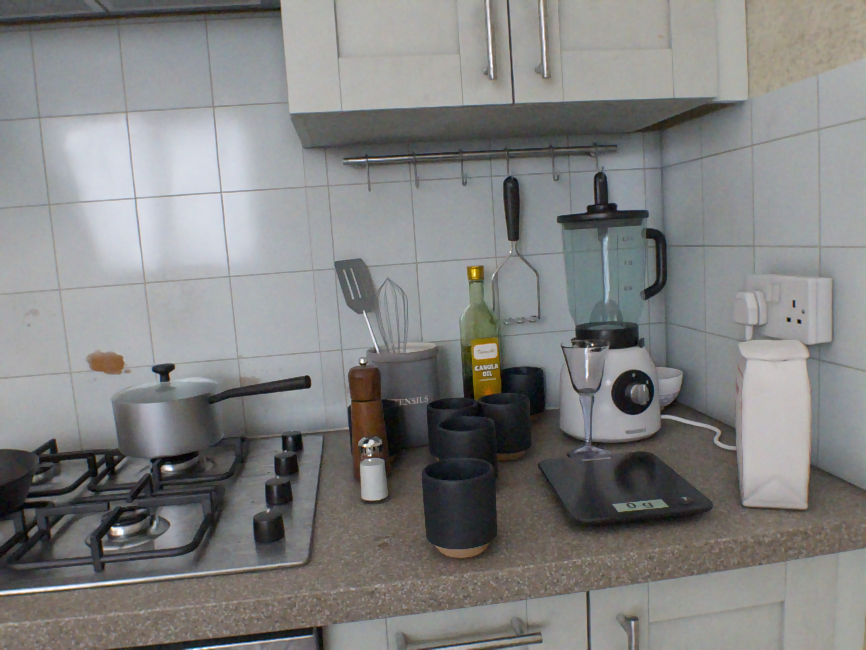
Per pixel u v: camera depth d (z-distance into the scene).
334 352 1.266
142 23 1.156
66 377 1.211
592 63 0.949
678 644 0.792
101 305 1.204
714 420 1.175
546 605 0.755
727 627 0.798
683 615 0.779
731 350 1.108
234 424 1.259
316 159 1.221
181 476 1.038
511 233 1.215
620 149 1.289
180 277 1.215
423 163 1.246
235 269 1.226
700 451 1.020
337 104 0.912
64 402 1.215
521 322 1.219
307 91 0.905
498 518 0.830
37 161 1.161
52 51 1.142
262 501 0.921
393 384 1.125
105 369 1.214
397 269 1.263
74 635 0.652
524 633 0.721
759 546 0.736
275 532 0.788
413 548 0.764
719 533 0.744
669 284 1.309
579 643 0.766
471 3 0.918
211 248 1.216
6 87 1.139
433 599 0.695
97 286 1.199
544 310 1.307
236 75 1.186
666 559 0.723
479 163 1.258
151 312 1.216
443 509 0.714
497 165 1.263
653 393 1.076
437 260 1.270
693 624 0.791
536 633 0.715
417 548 0.763
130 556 0.738
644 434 1.079
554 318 1.312
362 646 0.734
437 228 1.263
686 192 1.212
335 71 0.907
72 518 0.896
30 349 1.197
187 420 1.013
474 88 0.932
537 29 0.933
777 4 0.919
